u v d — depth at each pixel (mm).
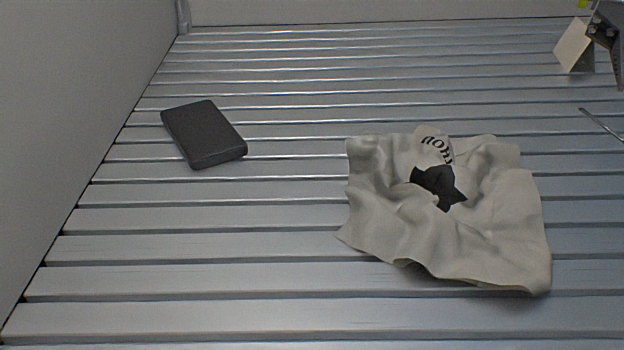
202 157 569
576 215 493
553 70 757
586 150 585
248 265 451
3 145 411
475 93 705
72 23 530
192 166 569
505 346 377
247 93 729
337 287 427
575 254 455
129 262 467
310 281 433
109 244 479
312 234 481
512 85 721
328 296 431
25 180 440
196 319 405
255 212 510
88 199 537
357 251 461
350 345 381
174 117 645
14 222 423
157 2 814
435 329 391
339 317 402
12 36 426
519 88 720
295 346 382
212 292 429
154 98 723
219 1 931
